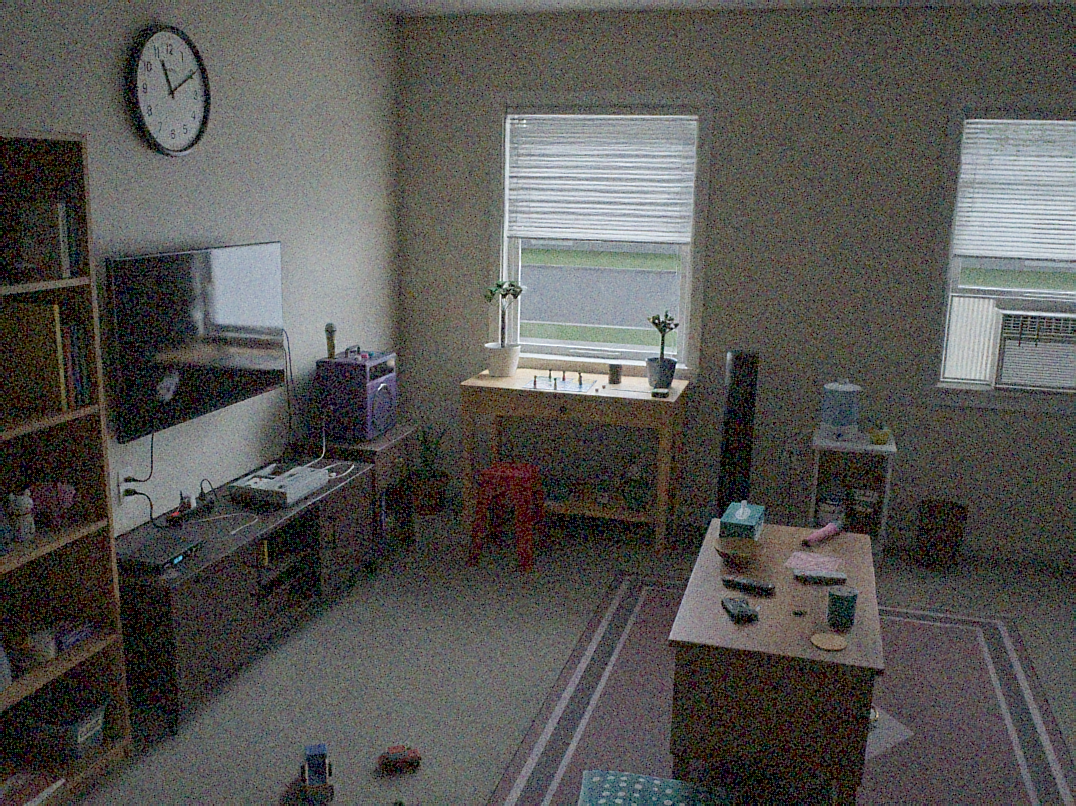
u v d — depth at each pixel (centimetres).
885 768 288.9
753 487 487.3
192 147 334.5
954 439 456.1
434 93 491.8
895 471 466.6
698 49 452.8
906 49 428.4
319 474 369.9
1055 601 412.1
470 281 506.6
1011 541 458.1
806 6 431.9
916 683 339.9
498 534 464.7
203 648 300.0
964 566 450.0
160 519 335.0
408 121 498.5
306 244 422.5
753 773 285.7
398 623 380.4
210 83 347.3
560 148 482.1
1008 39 416.4
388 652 356.7
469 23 479.7
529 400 455.7
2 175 256.9
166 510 343.8
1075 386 431.2
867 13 429.8
